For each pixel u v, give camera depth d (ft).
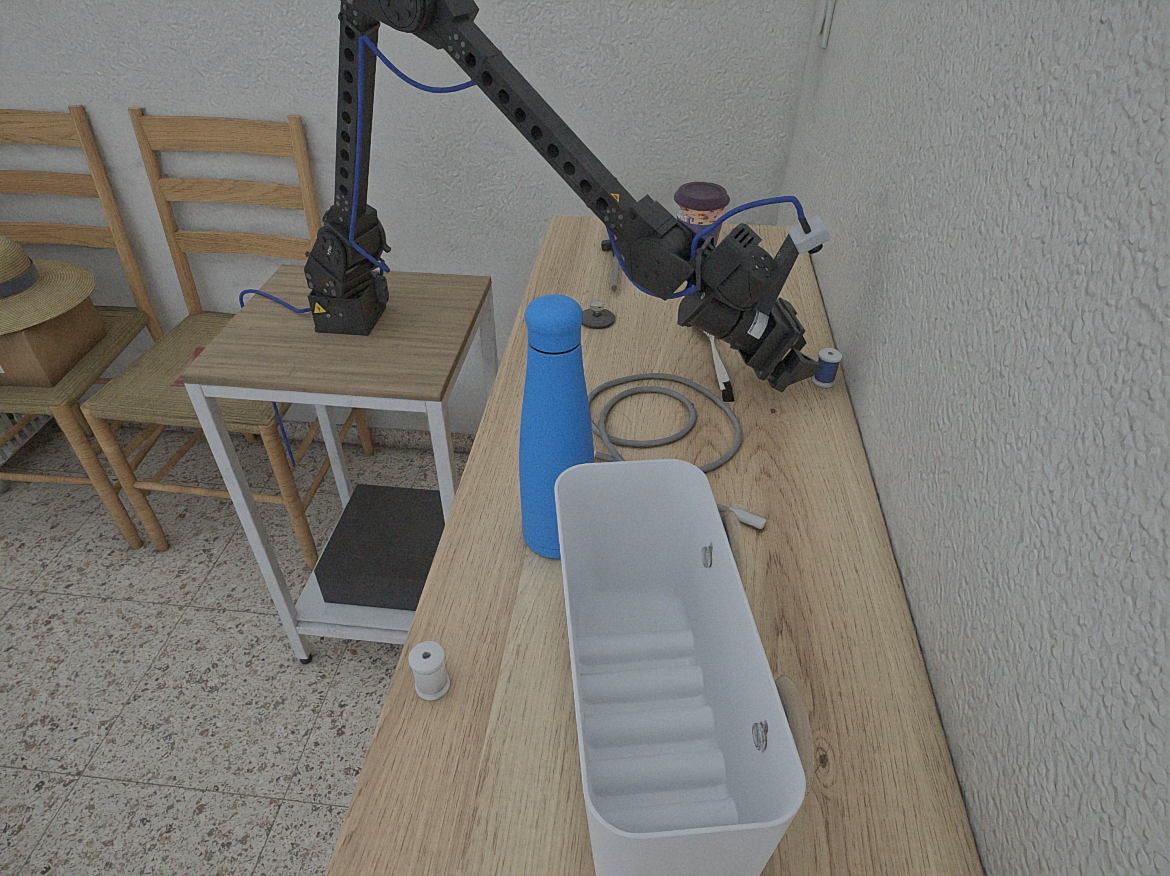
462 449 6.999
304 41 4.879
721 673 1.793
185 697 5.071
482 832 1.722
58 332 5.340
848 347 3.141
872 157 2.995
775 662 2.073
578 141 2.806
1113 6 1.433
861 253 3.051
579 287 3.730
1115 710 1.275
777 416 2.928
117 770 4.680
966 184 2.058
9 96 5.334
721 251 2.622
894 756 1.866
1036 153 1.686
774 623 2.174
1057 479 1.504
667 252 2.719
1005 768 1.622
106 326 5.948
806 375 2.926
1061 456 1.496
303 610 5.028
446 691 1.991
